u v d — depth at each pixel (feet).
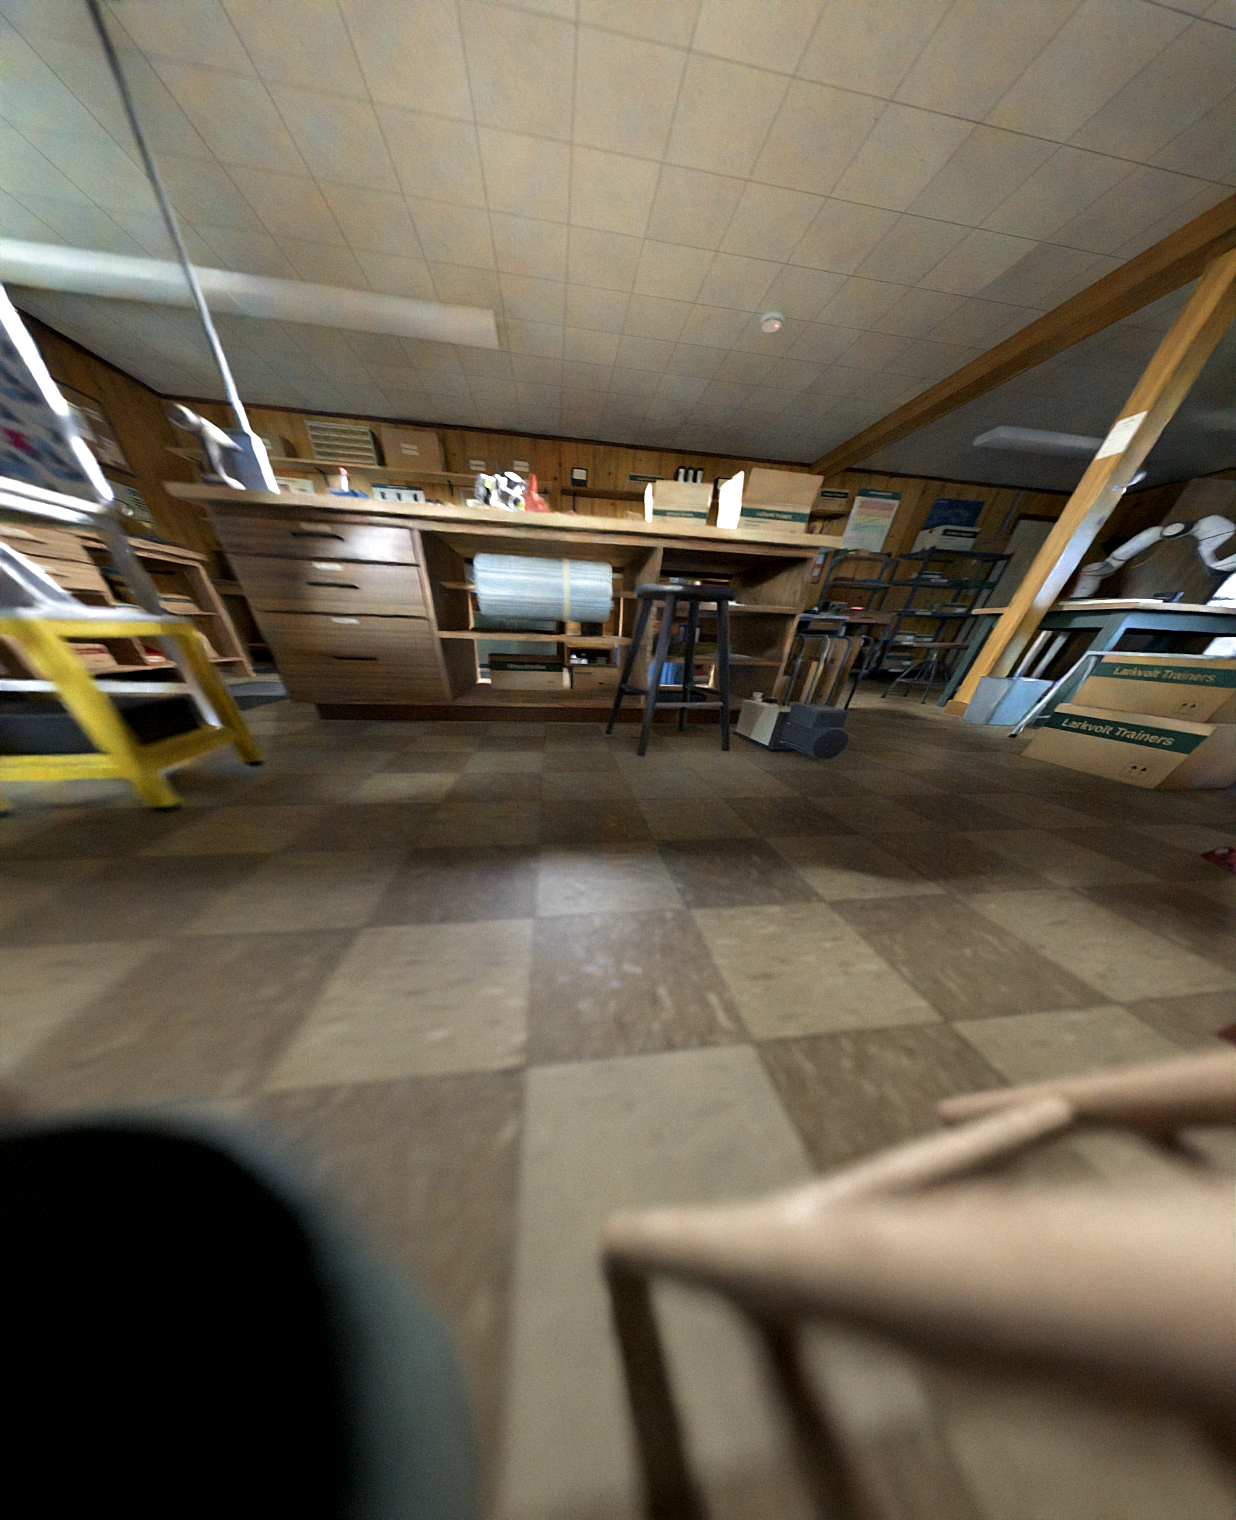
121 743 2.444
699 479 11.317
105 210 5.237
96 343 7.850
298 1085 1.176
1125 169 4.336
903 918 2.001
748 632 6.551
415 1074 1.218
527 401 9.237
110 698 2.981
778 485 4.510
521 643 12.754
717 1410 0.709
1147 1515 0.637
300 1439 0.660
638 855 2.469
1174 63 3.545
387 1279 0.386
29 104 4.168
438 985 1.522
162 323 7.235
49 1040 1.271
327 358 8.013
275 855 2.312
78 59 3.812
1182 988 1.649
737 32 3.469
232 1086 1.167
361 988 1.496
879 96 3.838
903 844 2.740
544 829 2.742
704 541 4.637
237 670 9.094
